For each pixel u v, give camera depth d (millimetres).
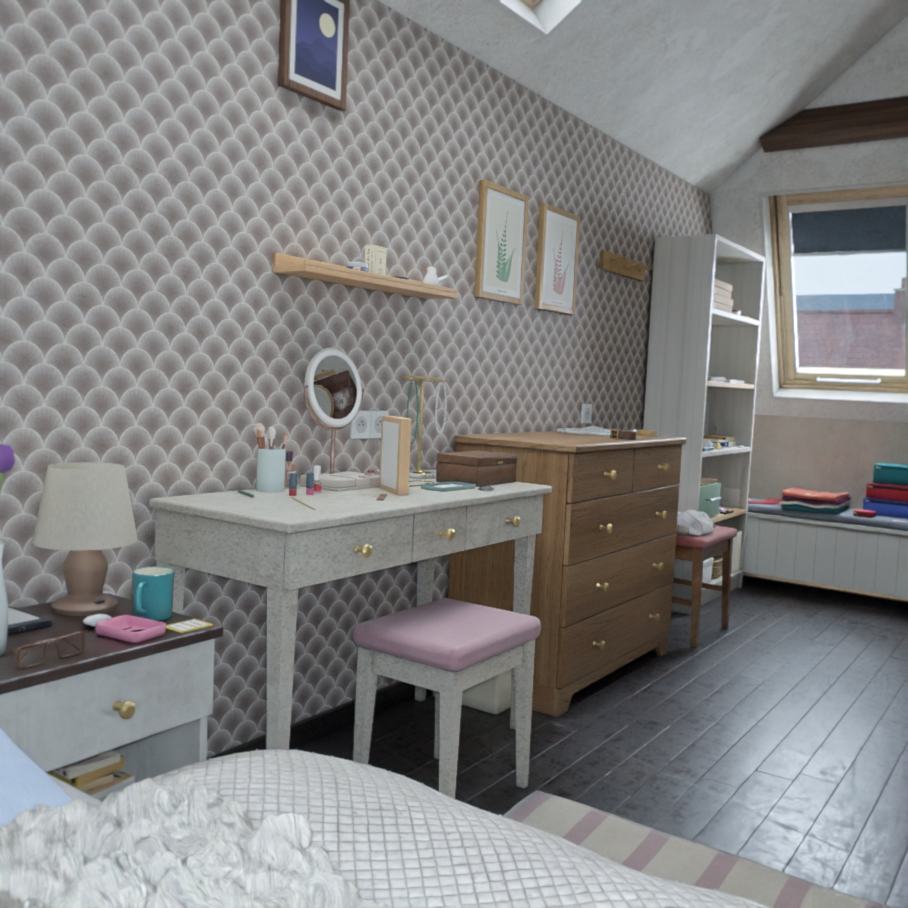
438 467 2653
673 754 2619
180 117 2066
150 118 2002
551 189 3488
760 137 4523
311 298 2462
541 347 3525
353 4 2502
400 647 2098
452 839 661
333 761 817
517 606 2714
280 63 2291
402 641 2097
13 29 1737
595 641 3047
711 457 4982
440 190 2902
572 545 2845
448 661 2020
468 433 3152
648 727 2820
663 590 3529
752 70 3886
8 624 1655
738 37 3598
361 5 2529
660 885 615
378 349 2713
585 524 2910
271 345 2355
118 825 630
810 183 4592
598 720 2860
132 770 1905
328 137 2465
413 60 2737
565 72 3301
